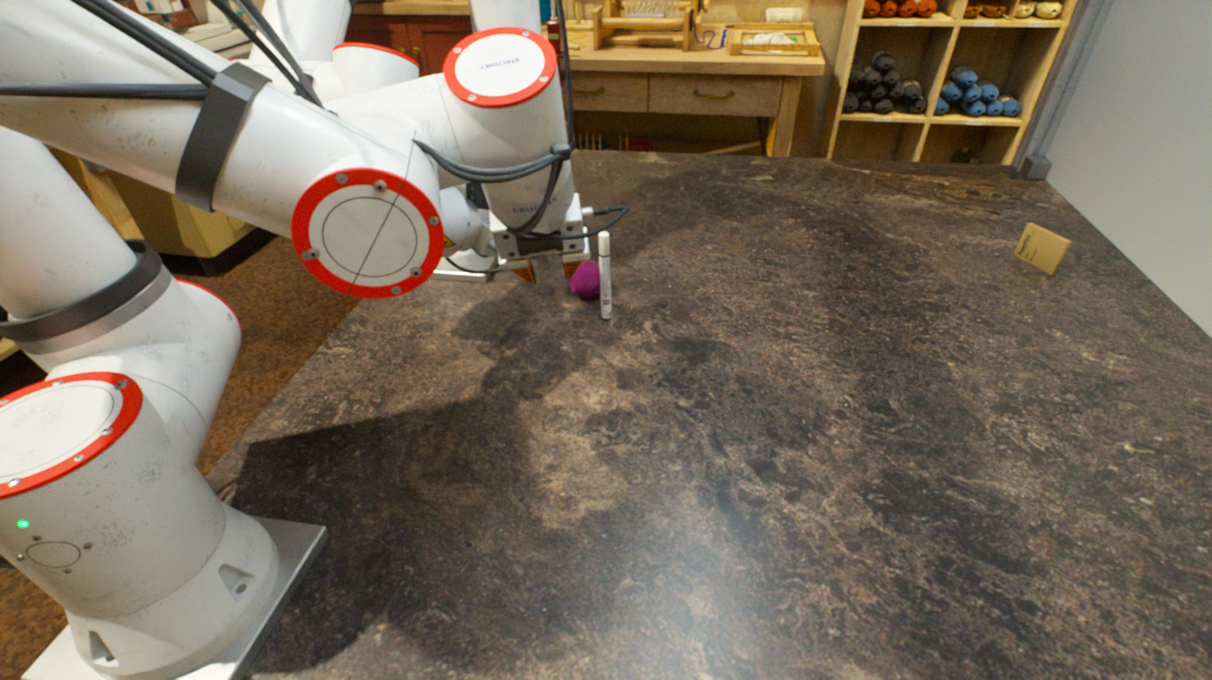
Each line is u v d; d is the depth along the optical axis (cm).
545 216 50.1
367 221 31.9
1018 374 74.0
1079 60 110.1
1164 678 45.9
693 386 73.9
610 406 71.4
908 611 50.6
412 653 48.9
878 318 84.2
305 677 47.6
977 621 49.7
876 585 52.5
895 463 63.3
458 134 40.9
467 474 63.7
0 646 122.8
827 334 81.5
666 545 56.2
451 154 41.5
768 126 270.3
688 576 53.7
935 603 51.1
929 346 78.9
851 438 66.3
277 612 51.1
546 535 57.5
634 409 70.9
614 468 63.8
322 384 76.1
